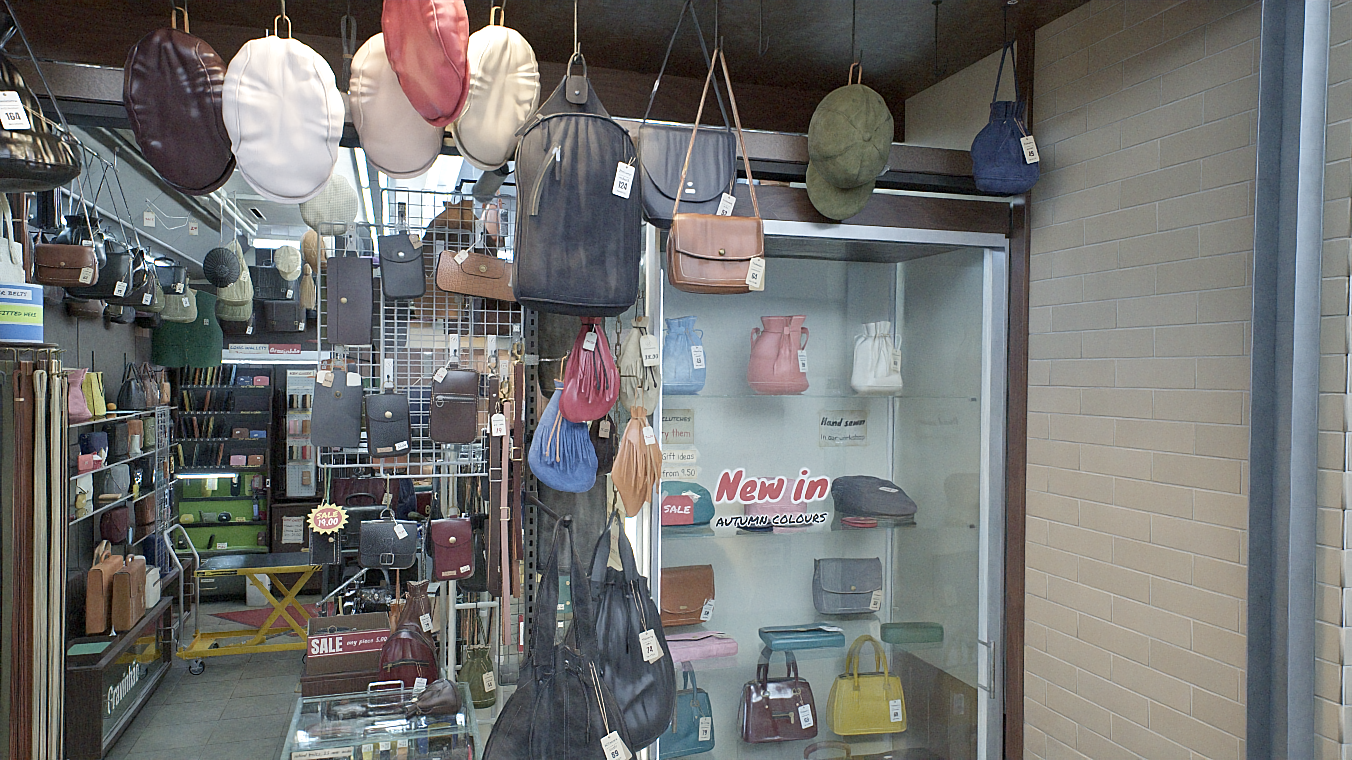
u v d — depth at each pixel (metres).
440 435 1.975
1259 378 1.608
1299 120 1.525
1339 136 1.519
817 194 2.056
